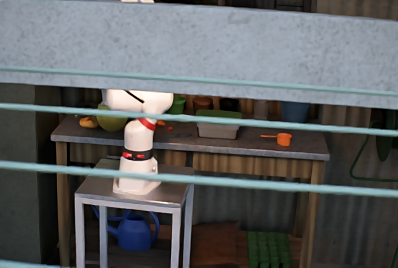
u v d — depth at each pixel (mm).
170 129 3133
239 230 3735
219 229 3494
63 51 767
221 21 744
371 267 3734
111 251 3381
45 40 765
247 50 753
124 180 2560
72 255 3315
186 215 2890
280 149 2984
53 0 751
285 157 2972
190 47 756
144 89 775
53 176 3540
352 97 761
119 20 752
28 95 3107
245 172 3034
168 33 753
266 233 3552
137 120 2603
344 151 3545
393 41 737
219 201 3672
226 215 3712
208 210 3699
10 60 775
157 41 756
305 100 766
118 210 3741
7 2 753
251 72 760
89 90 3491
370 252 3718
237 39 749
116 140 3001
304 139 3132
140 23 751
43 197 3368
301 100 766
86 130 3093
